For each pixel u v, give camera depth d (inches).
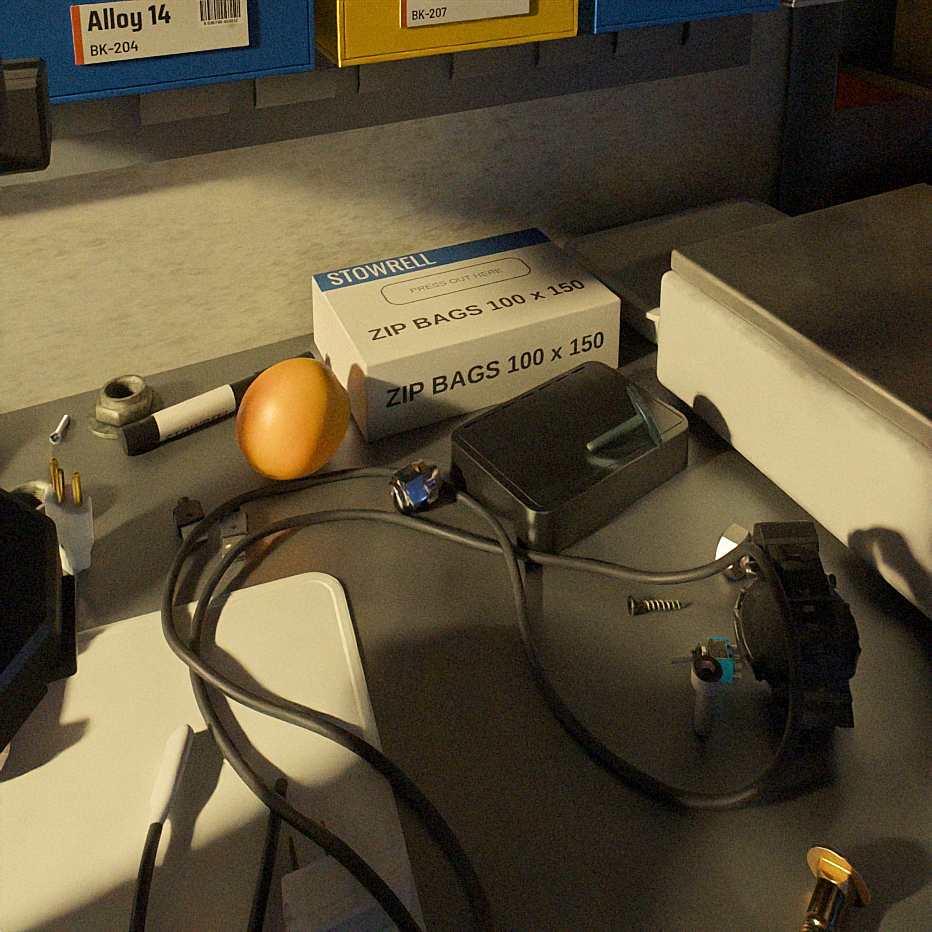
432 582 19.12
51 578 8.82
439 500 21.35
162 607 18.20
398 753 15.70
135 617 18.22
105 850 14.20
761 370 21.14
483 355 24.19
